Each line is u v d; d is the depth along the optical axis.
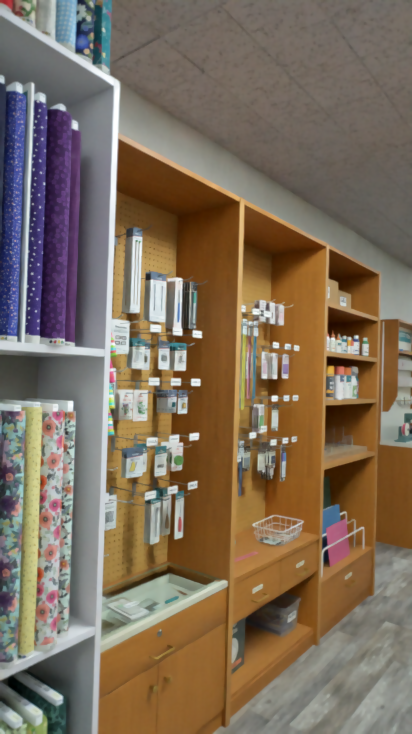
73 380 1.410
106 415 1.339
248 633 2.724
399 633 2.953
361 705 2.282
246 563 2.340
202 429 2.239
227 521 2.139
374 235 4.756
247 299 2.848
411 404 5.342
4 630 1.120
